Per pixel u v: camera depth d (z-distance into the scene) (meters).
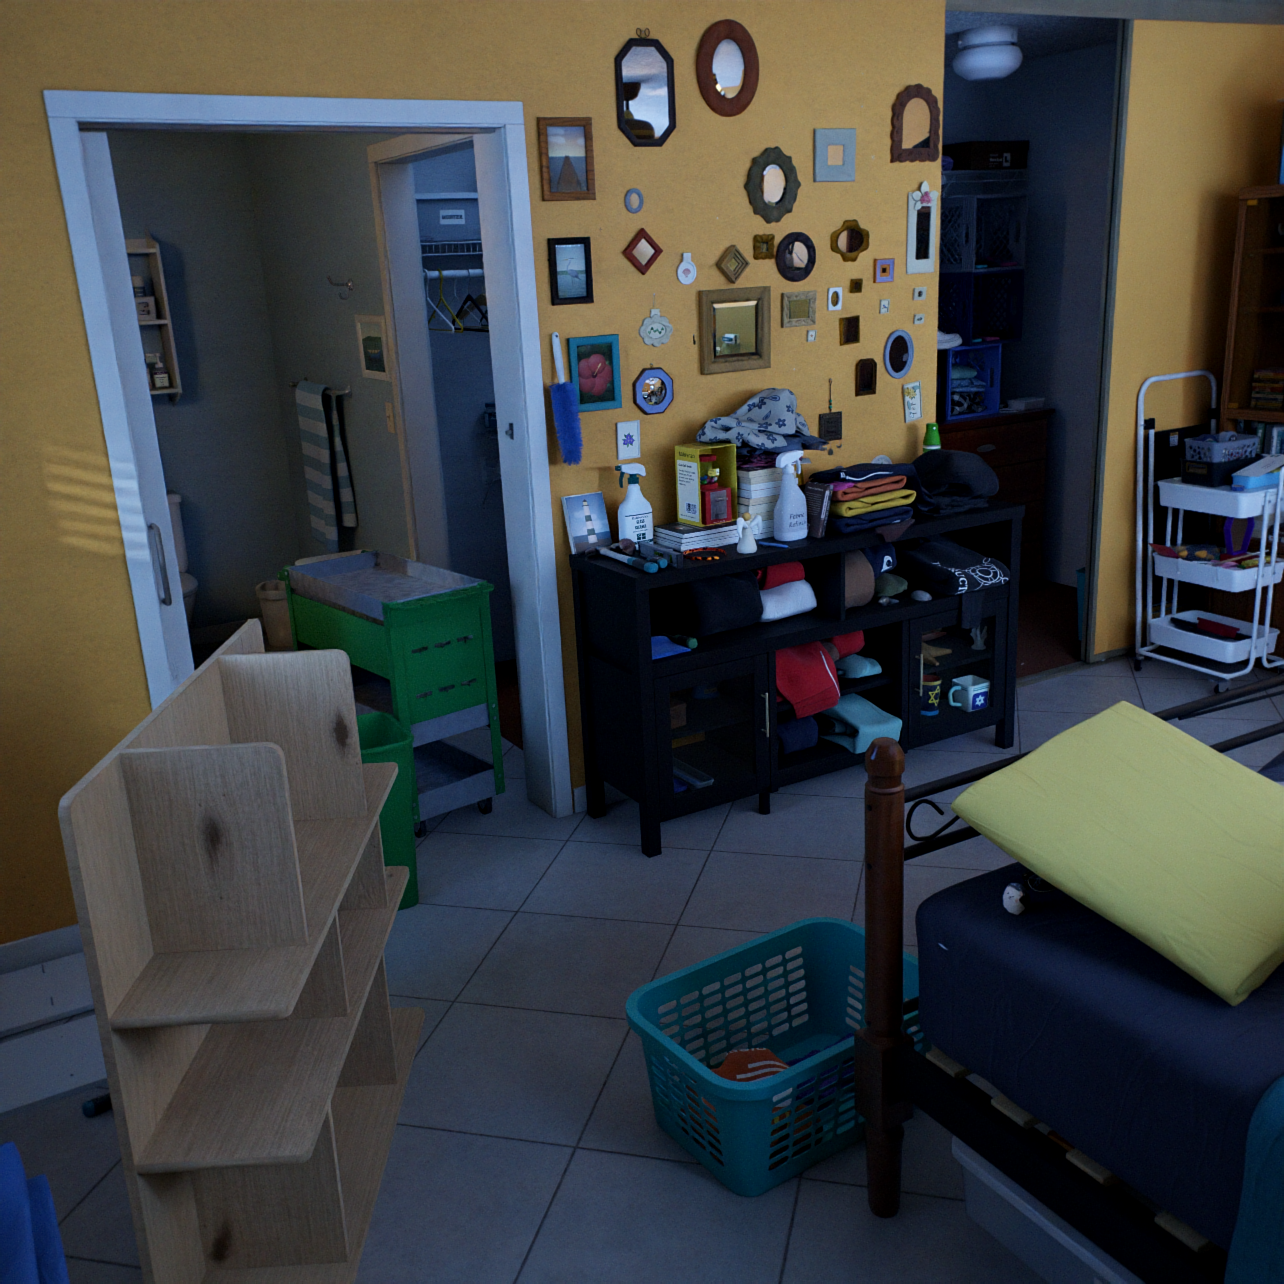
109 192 3.134
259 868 2.089
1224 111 4.990
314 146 5.100
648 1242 2.341
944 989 2.150
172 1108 2.154
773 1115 2.383
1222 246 5.160
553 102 3.600
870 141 4.165
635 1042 2.930
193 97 3.130
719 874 3.699
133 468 3.245
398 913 3.573
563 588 3.962
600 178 3.721
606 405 3.877
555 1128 2.656
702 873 3.710
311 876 2.372
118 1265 2.363
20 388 3.093
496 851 3.918
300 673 2.528
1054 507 6.560
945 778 2.222
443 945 3.391
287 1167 2.252
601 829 4.031
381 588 4.174
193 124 3.182
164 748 2.039
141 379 3.262
